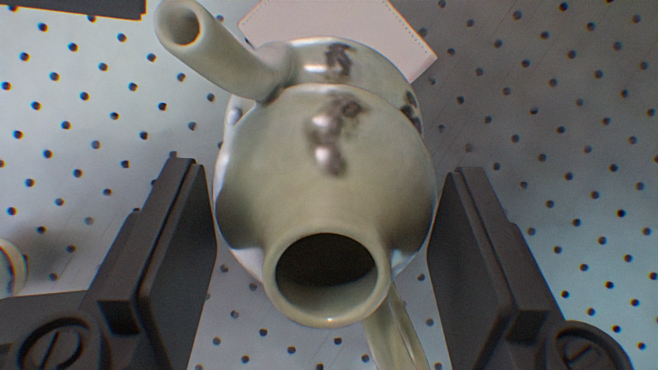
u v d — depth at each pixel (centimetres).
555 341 6.6
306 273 12.4
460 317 8.5
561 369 6.0
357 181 8.6
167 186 8.5
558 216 32.2
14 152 30.7
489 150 31.7
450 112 31.5
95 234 31.2
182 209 8.1
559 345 6.5
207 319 31.8
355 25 29.5
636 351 33.0
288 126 9.1
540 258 32.3
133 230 7.5
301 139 9.0
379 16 29.5
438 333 32.4
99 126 30.8
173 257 7.7
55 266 31.2
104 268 7.8
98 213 31.1
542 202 32.1
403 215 9.3
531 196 32.0
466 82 31.4
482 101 31.5
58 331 6.4
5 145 30.6
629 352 33.0
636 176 32.2
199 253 9.4
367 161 8.9
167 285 7.4
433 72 31.3
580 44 31.5
